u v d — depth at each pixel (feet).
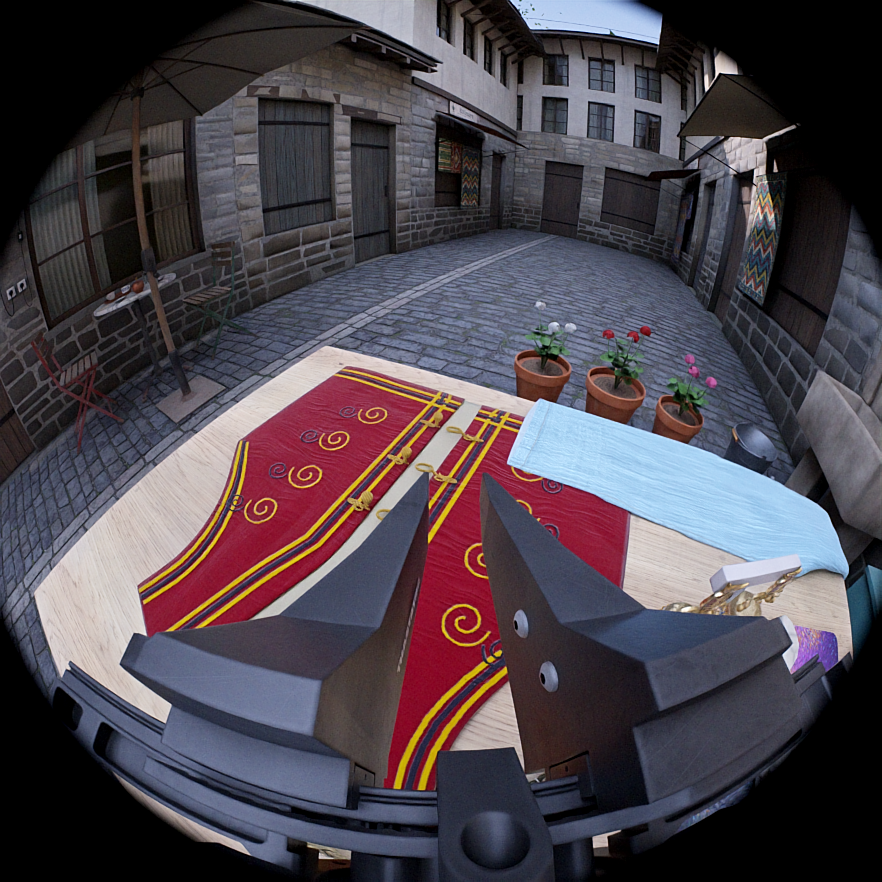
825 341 3.723
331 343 7.647
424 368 6.749
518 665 0.208
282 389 1.624
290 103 7.208
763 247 6.266
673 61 9.748
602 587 0.174
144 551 0.854
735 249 9.887
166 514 0.990
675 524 1.001
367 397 1.540
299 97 7.130
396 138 12.223
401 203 14.766
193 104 3.914
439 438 1.349
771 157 4.732
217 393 5.994
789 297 5.498
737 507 1.031
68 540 2.992
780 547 0.823
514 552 0.221
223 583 0.813
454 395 1.590
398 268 13.523
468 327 8.394
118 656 0.544
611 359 4.630
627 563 0.914
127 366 6.595
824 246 3.383
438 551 0.956
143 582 0.751
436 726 0.574
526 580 0.199
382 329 8.240
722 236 10.583
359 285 11.492
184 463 1.198
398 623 0.196
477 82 14.993
